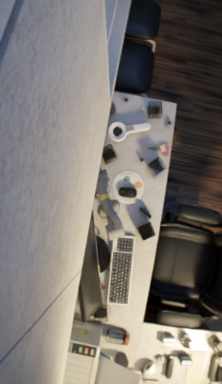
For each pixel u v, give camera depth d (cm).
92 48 41.5
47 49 22.2
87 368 125.0
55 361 57.8
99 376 130.9
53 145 30.5
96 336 137.0
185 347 145.7
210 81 246.8
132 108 169.9
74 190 49.2
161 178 164.7
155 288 174.1
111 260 157.4
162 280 175.5
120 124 165.2
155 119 168.8
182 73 248.2
